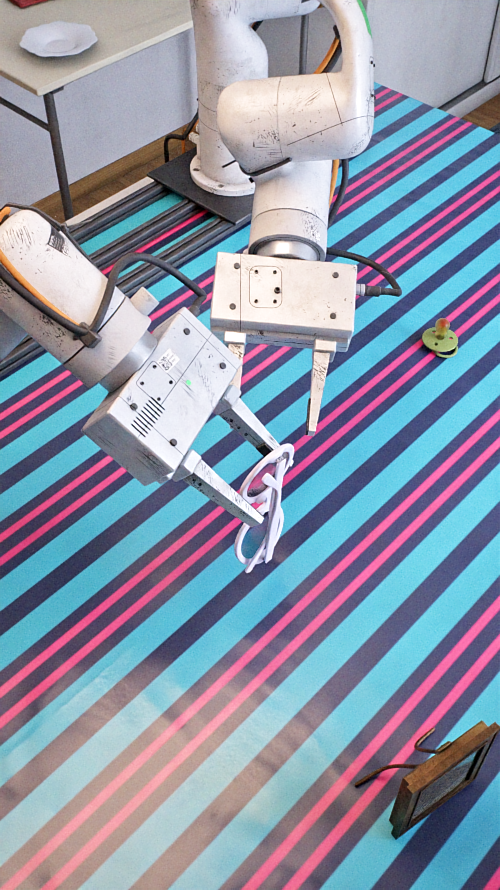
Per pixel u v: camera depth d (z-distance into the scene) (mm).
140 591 892
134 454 718
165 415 723
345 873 722
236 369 783
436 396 1069
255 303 843
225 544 929
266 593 891
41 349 1113
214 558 918
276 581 900
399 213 1310
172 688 825
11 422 1039
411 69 2779
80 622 869
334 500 967
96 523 946
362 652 850
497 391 1075
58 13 1991
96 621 870
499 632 864
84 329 690
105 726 801
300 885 716
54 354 719
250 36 1156
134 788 766
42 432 1029
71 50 1833
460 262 1236
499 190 1349
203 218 1300
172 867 724
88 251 1249
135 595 889
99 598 887
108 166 2849
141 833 742
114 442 717
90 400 1063
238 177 1286
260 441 802
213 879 719
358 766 779
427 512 957
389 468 996
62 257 691
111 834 741
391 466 998
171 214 1272
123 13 1993
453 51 2904
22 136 2559
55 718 806
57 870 723
